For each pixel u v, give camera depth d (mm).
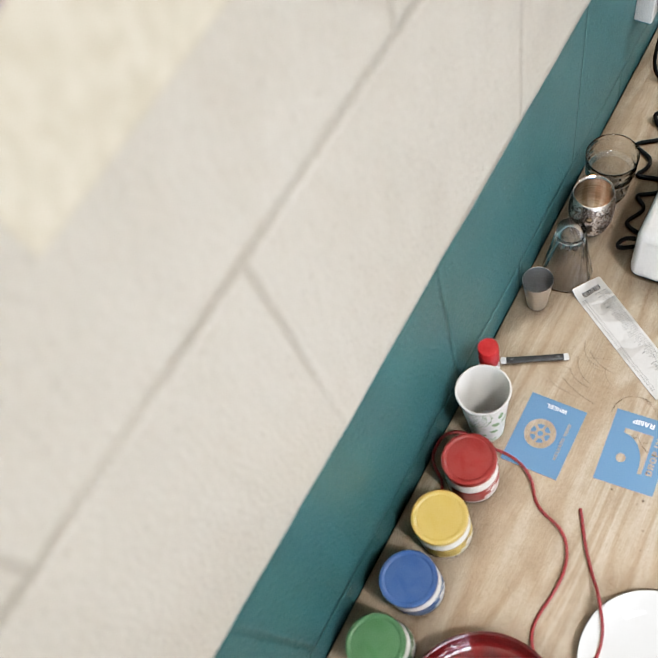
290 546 575
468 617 800
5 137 223
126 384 321
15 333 256
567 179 954
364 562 792
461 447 786
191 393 369
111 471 335
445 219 602
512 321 927
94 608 365
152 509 378
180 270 324
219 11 283
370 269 506
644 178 989
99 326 292
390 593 735
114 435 327
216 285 352
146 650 430
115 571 369
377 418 644
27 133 229
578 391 888
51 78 230
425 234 575
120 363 312
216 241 339
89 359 294
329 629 770
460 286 713
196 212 318
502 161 678
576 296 932
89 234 269
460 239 657
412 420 745
